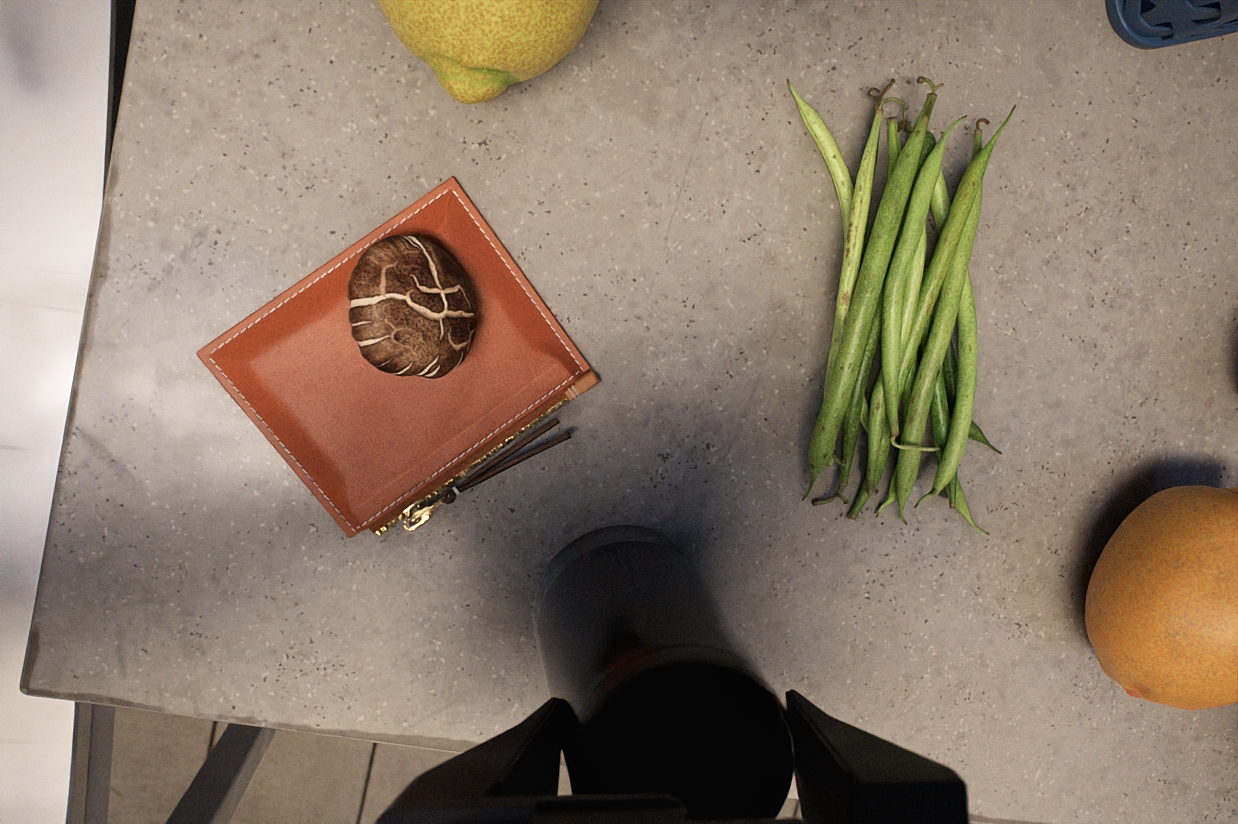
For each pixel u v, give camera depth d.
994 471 0.357
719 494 0.340
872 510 0.351
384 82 0.300
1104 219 0.349
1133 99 0.344
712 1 0.313
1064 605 0.371
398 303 0.277
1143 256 0.354
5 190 0.357
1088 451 0.362
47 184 0.359
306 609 0.321
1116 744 0.385
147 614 0.312
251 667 0.320
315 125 0.298
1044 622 0.370
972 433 0.346
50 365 0.368
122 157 0.290
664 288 0.325
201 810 0.655
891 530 0.353
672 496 0.337
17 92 0.353
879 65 0.326
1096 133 0.343
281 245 0.302
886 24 0.324
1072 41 0.336
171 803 1.122
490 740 0.207
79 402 0.299
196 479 0.308
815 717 0.214
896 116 0.329
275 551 0.316
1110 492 0.366
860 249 0.315
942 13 0.327
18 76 0.352
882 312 0.314
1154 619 0.315
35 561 0.378
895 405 0.321
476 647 0.333
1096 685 0.379
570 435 0.327
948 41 0.329
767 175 0.325
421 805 0.167
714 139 0.320
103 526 0.306
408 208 0.305
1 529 0.374
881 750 0.187
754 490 0.342
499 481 0.325
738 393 0.335
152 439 0.304
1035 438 0.357
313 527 0.317
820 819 0.202
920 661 0.363
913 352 0.326
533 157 0.311
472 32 0.249
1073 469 0.362
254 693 0.322
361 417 0.308
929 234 0.338
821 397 0.341
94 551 0.306
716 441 0.336
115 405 0.301
